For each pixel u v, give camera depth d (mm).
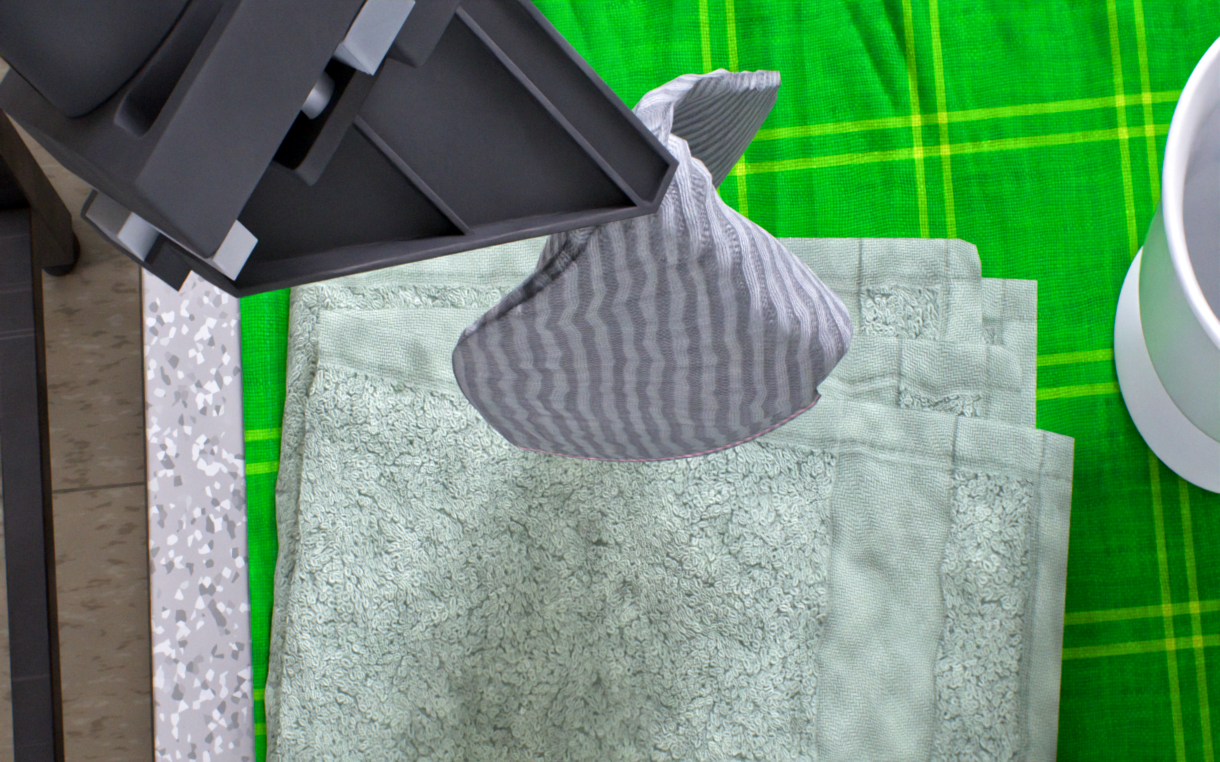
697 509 749
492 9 547
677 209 575
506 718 740
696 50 788
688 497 749
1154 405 757
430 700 742
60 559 1694
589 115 560
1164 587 757
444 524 750
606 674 742
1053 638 744
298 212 535
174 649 763
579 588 746
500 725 740
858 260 768
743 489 749
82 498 1700
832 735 737
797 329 607
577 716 740
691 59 787
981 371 757
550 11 791
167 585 766
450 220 546
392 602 747
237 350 777
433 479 752
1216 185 737
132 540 1695
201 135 477
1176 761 749
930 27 787
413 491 752
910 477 749
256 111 481
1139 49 784
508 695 741
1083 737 751
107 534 1696
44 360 1598
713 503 749
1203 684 752
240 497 770
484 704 741
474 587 747
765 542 747
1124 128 780
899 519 747
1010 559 745
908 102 783
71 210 1733
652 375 614
